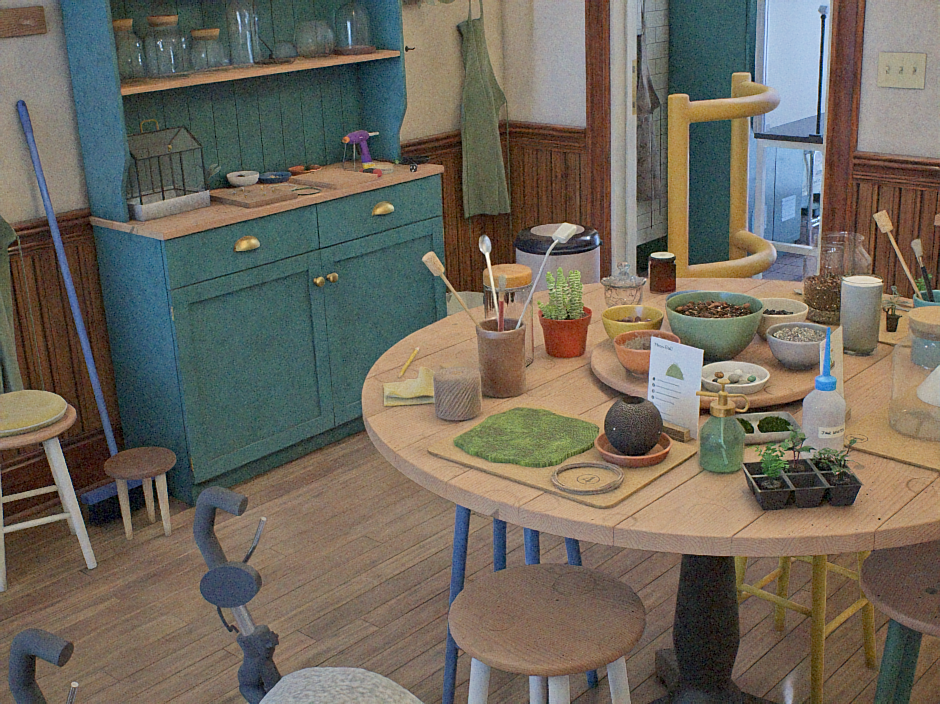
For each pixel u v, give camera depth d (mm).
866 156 4171
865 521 1682
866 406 2076
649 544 1690
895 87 4067
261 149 4254
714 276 4848
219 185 4151
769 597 2762
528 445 1945
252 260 3842
